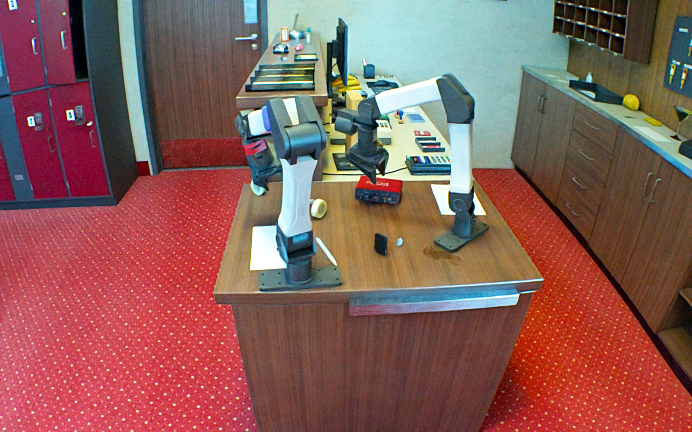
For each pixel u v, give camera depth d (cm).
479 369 123.5
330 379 121.2
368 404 128.5
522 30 297.9
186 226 274.3
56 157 272.5
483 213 136.9
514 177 341.9
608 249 215.5
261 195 147.1
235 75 317.4
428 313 110.0
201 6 288.6
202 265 238.6
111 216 284.9
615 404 146.8
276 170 120.5
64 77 235.6
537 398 157.0
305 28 294.5
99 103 263.5
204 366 175.6
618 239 205.6
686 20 169.6
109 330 189.9
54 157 272.4
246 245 121.2
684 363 147.1
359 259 115.8
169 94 320.6
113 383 162.1
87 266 233.5
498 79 318.2
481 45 304.4
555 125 272.6
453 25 296.5
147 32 294.2
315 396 125.1
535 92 297.3
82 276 225.0
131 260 240.6
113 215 286.1
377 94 120.4
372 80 298.1
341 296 105.5
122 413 149.1
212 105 327.9
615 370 163.4
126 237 261.9
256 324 109.0
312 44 241.4
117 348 180.2
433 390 127.0
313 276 107.7
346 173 162.4
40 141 265.0
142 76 301.9
